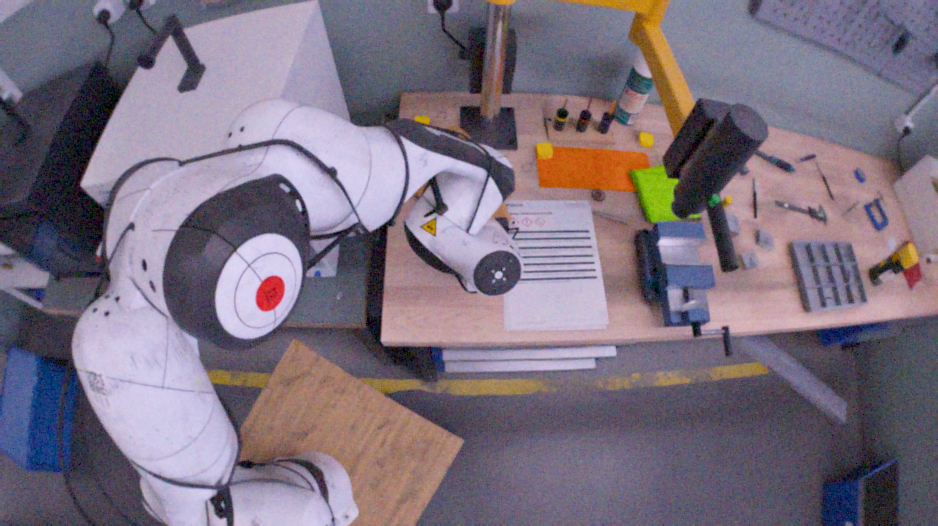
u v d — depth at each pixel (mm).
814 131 1123
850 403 1638
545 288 907
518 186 1001
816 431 1596
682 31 869
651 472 1568
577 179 1008
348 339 1754
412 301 895
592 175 1014
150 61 485
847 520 1222
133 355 224
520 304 893
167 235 217
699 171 555
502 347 921
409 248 938
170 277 209
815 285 900
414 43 960
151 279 224
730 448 1592
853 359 1728
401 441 755
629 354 1751
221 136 581
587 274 920
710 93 1060
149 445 245
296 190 281
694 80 1023
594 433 1631
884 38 643
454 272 628
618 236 960
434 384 1696
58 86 680
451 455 748
